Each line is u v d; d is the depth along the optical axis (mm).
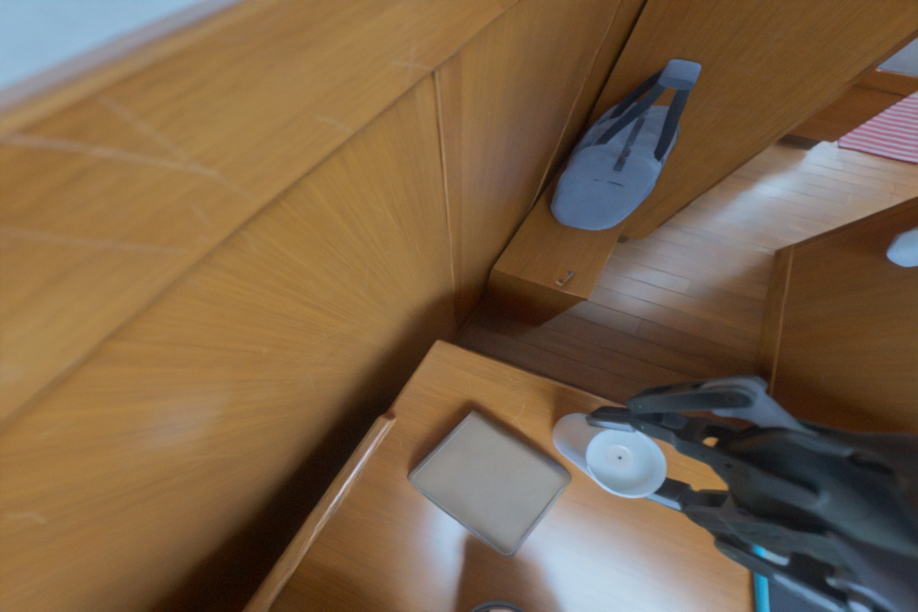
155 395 96
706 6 538
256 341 125
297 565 180
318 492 409
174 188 63
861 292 900
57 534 92
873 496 83
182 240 70
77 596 114
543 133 421
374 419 484
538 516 185
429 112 144
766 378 1012
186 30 52
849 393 787
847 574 100
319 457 313
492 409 228
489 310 1145
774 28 534
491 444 201
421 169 168
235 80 62
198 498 151
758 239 1337
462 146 201
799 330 1011
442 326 589
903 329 760
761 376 1033
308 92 77
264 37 62
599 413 175
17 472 73
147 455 106
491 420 214
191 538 167
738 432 120
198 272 86
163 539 144
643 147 573
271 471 217
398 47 95
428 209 208
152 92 52
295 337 149
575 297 700
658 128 603
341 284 160
